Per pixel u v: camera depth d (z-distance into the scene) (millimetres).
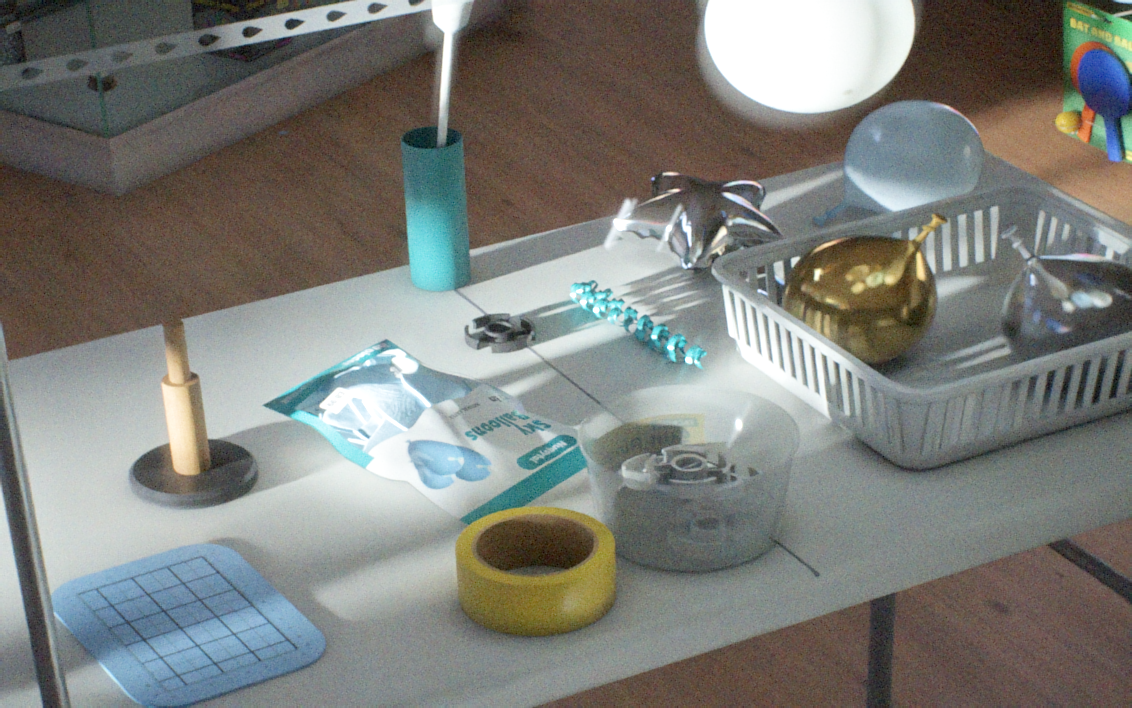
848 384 1947
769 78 1500
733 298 2083
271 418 2028
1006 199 2175
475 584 1754
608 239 2292
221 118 4165
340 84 4372
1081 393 2027
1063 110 4073
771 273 2094
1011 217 2182
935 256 2165
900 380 2052
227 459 1951
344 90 4385
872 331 2009
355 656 1743
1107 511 1921
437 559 1845
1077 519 1909
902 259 2013
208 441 1975
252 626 1773
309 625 1772
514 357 2105
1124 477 1922
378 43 4416
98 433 2014
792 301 2034
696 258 2186
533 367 2090
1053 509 1894
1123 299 1967
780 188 2376
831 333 2017
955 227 2162
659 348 2088
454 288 2211
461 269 2206
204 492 1910
